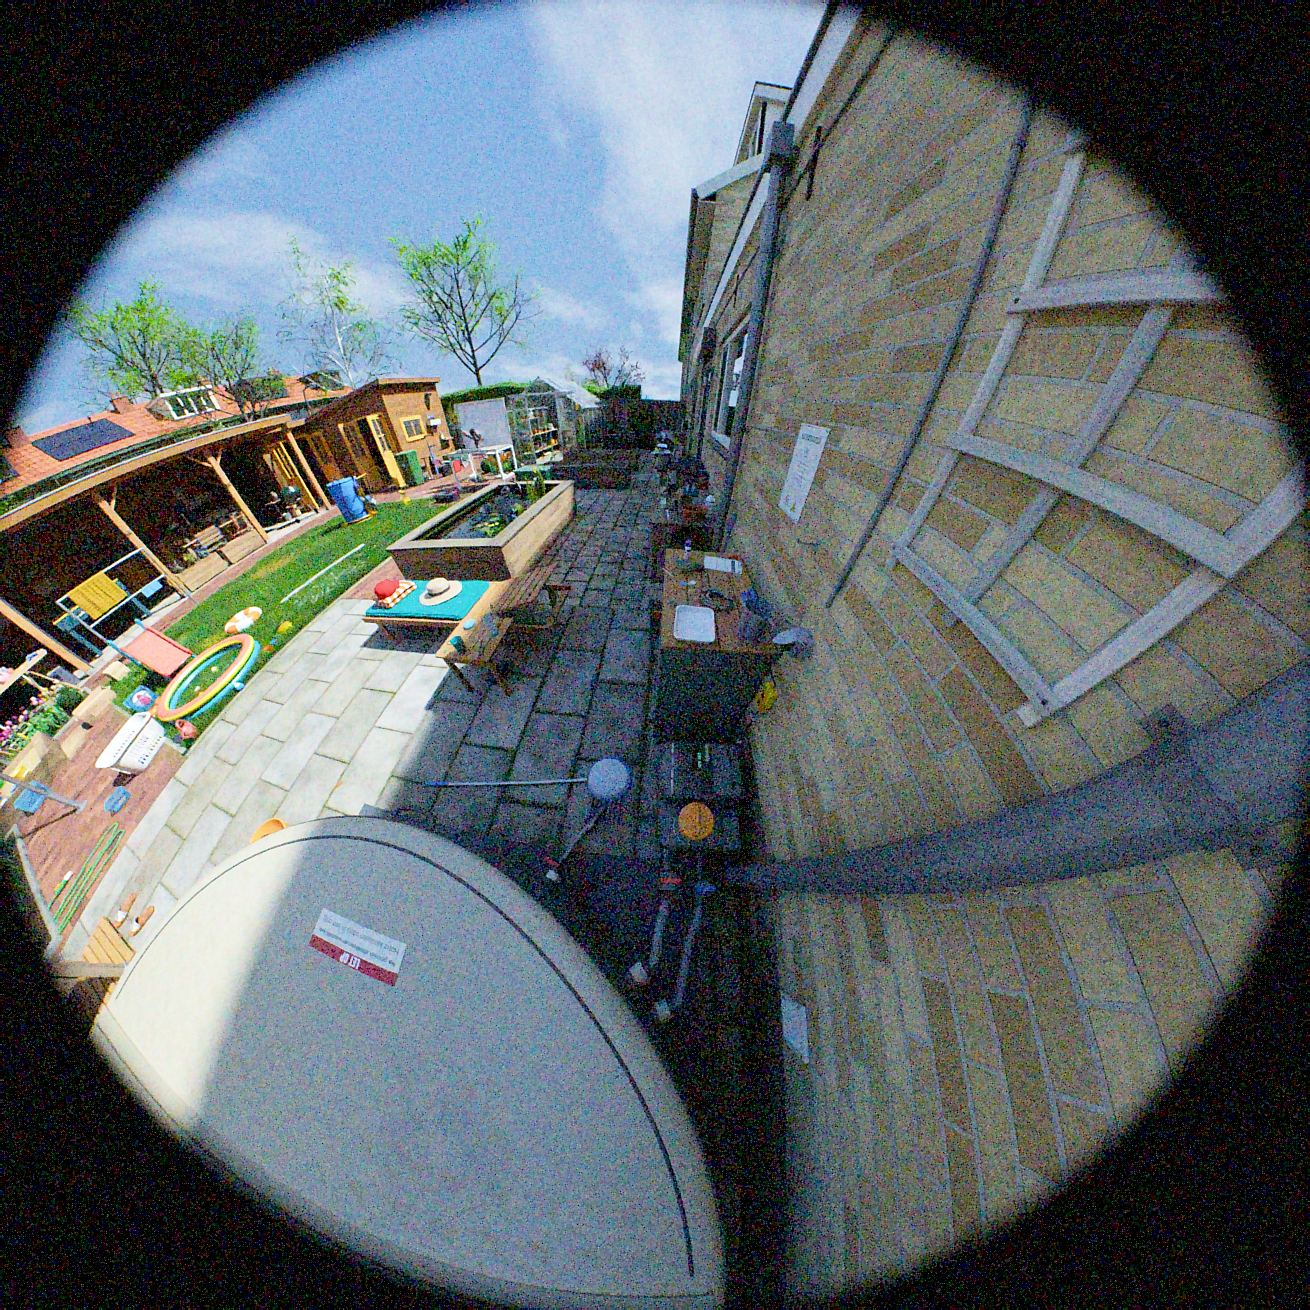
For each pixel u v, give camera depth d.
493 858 0.674
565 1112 0.266
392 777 1.362
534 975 0.444
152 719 1.039
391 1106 0.208
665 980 0.868
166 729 1.148
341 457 5.783
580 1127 0.249
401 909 0.486
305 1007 0.282
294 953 0.348
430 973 0.408
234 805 1.016
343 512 3.995
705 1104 0.548
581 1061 0.338
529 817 1.318
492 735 1.623
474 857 0.615
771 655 0.994
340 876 0.500
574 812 1.356
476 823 1.264
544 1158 0.201
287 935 0.368
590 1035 0.374
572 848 1.169
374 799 1.258
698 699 1.263
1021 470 0.210
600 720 1.750
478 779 1.426
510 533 2.433
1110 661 0.141
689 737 1.581
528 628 1.940
